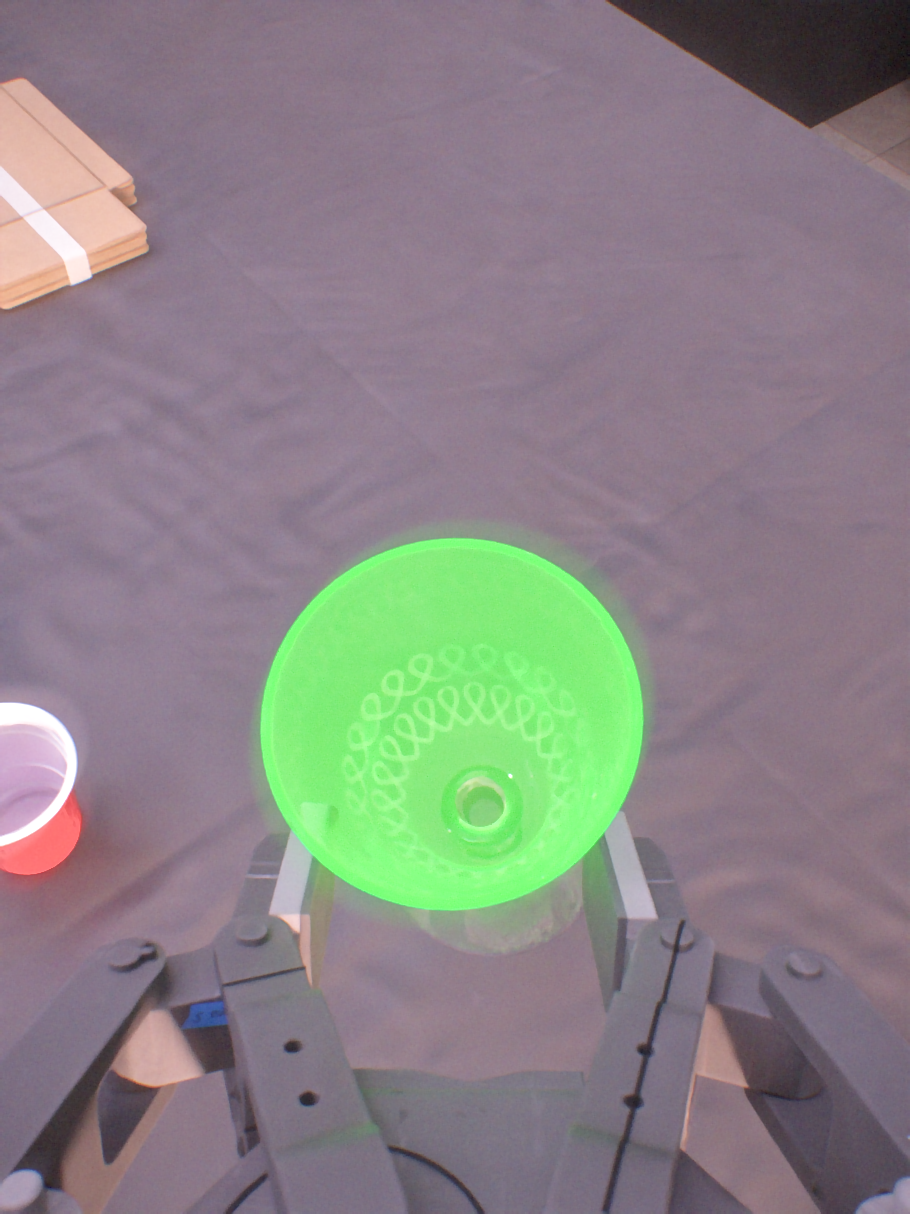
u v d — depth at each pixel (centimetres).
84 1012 14.0
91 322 51.4
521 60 69.2
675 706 41.9
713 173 63.7
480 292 55.4
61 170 55.3
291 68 66.1
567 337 54.0
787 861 38.6
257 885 17.8
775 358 54.5
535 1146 12.2
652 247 59.0
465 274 56.1
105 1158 14.0
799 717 42.2
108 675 40.4
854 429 52.0
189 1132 31.8
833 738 41.8
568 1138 11.3
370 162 61.1
